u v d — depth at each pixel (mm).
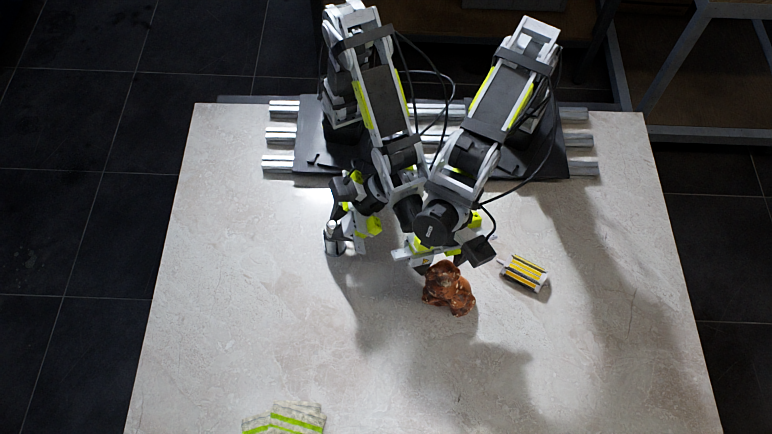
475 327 1186
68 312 1934
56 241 2059
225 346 1159
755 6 1588
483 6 2272
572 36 2226
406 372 1140
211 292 1213
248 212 1306
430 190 921
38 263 2018
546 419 1102
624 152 1402
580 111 1426
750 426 1795
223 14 2613
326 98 1211
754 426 1796
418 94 2409
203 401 1107
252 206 1314
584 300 1218
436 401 1114
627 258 1267
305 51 2514
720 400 1832
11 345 1878
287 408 1074
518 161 1329
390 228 1292
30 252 2037
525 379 1137
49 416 1775
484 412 1106
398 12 2273
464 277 1239
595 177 1354
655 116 2132
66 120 2315
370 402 1111
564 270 1250
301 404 1086
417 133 990
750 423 1800
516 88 914
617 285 1236
